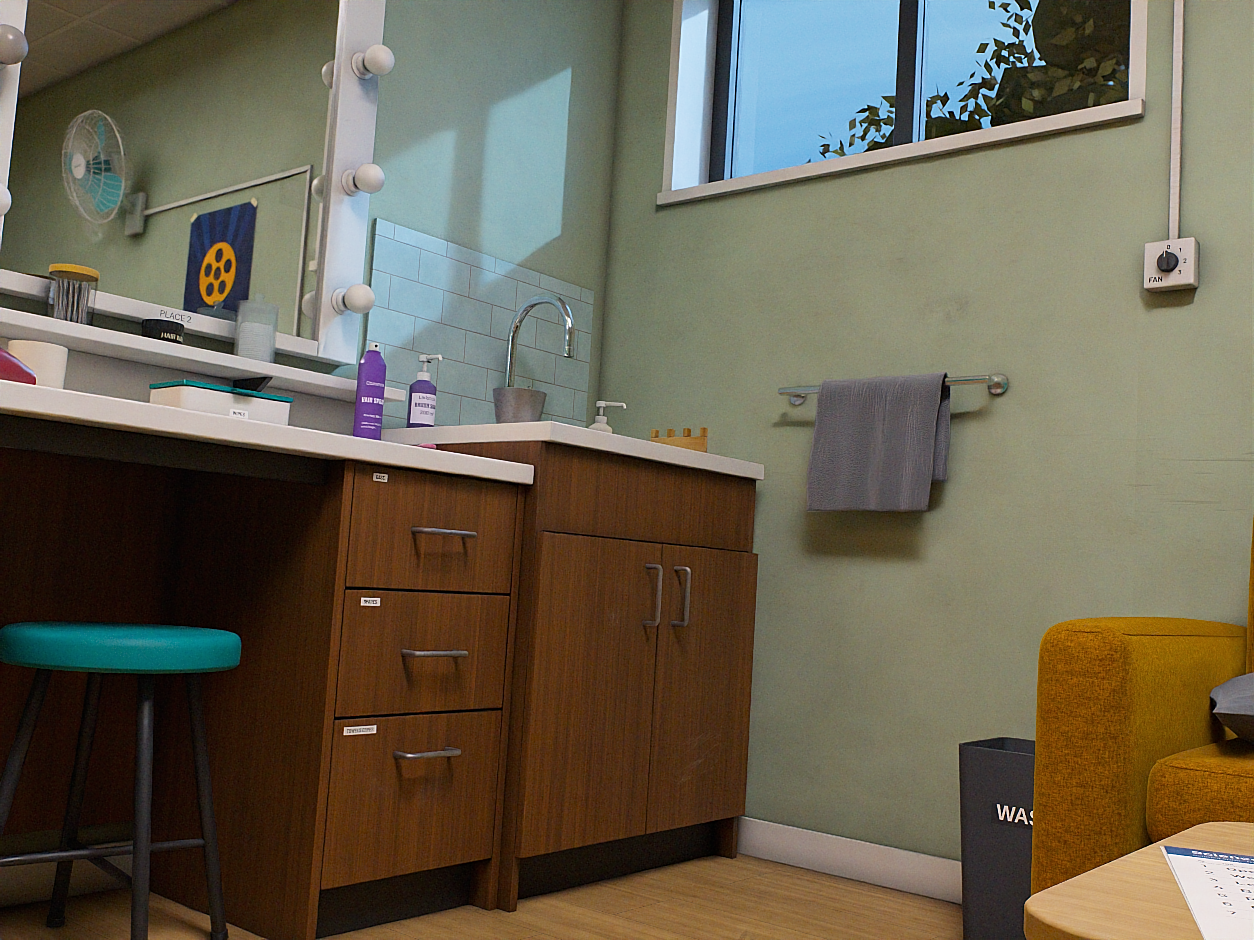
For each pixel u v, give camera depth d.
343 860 1.868
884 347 2.596
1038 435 2.362
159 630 1.780
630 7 3.176
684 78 3.065
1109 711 1.443
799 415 2.713
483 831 2.096
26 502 1.962
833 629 2.601
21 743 1.673
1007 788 2.027
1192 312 2.205
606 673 2.278
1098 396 2.296
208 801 1.840
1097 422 2.292
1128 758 1.445
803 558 2.667
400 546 1.959
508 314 2.844
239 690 1.990
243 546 2.027
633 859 2.442
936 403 2.414
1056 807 1.462
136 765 1.656
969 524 2.432
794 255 2.767
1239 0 2.211
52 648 1.614
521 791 2.116
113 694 2.072
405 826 1.963
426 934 1.948
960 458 2.459
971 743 2.139
